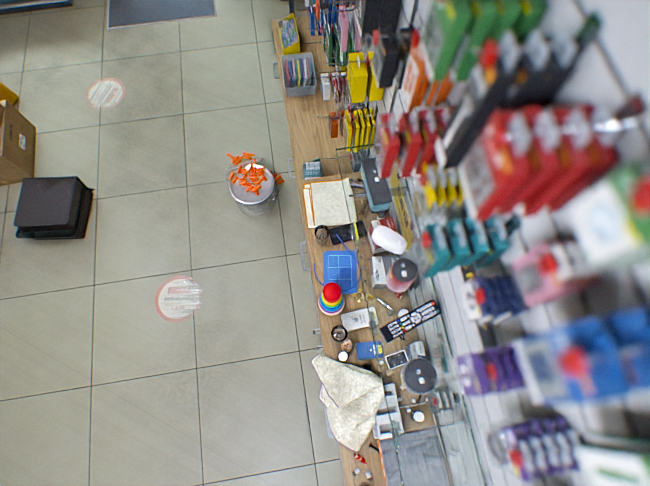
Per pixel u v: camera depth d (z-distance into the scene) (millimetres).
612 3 447
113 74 3051
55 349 2354
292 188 2736
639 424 502
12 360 2330
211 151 2828
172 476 2138
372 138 1757
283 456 2177
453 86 893
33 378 2297
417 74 811
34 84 3011
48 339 2373
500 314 698
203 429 2218
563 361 376
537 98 552
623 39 441
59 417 2228
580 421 621
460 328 1079
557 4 533
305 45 2650
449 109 861
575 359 359
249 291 2487
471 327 1002
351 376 1422
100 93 2987
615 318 396
